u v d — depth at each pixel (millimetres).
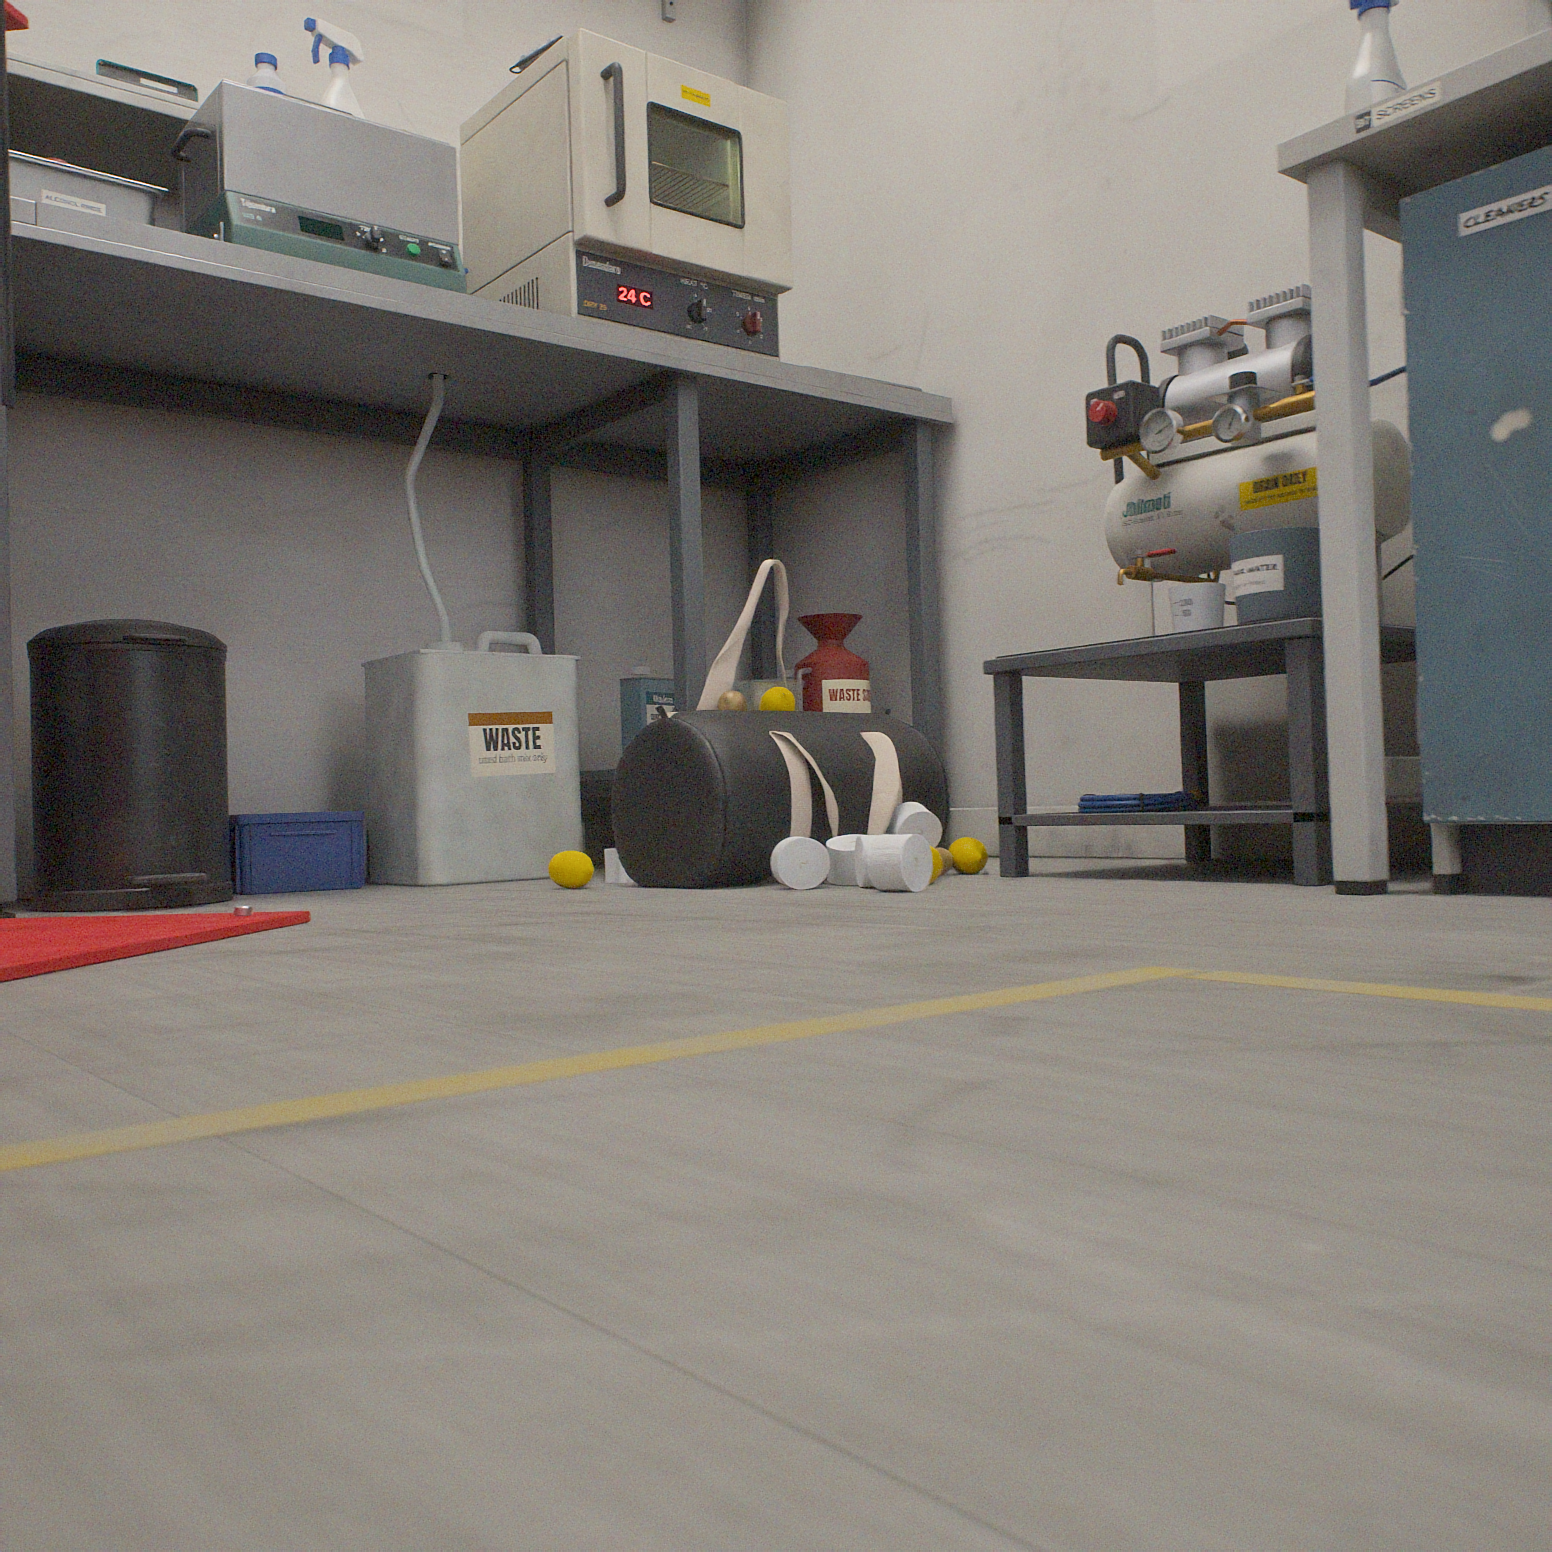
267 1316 330
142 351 2205
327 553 2578
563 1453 255
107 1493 246
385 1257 371
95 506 2340
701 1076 602
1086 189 2479
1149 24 2375
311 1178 454
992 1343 300
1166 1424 259
